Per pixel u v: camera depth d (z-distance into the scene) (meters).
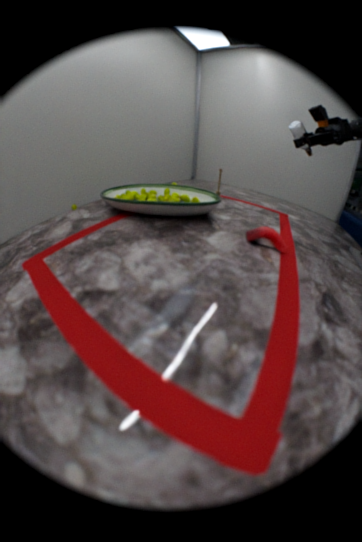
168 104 0.500
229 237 0.268
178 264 0.202
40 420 0.054
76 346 0.109
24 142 0.204
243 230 0.298
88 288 0.164
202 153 0.841
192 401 0.083
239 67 0.349
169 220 0.321
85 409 0.071
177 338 0.123
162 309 0.146
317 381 0.076
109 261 0.205
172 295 0.160
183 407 0.079
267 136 0.565
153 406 0.080
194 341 0.121
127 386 0.089
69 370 0.092
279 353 0.105
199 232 0.278
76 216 0.365
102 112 0.325
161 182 0.743
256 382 0.089
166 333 0.126
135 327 0.130
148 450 0.055
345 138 0.155
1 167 0.187
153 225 0.299
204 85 0.526
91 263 0.201
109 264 0.199
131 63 0.247
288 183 0.650
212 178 0.910
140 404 0.080
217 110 0.610
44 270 0.186
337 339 0.102
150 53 0.246
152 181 0.687
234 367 0.101
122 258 0.210
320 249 0.262
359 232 0.727
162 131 0.573
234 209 0.416
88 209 0.409
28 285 0.160
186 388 0.090
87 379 0.089
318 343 0.104
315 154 0.460
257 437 0.056
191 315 0.141
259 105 0.470
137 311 0.143
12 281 0.163
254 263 0.208
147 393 0.087
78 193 0.422
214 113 0.632
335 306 0.137
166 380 0.095
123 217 0.337
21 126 0.170
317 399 0.064
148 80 0.347
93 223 0.316
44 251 0.227
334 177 0.454
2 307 0.126
